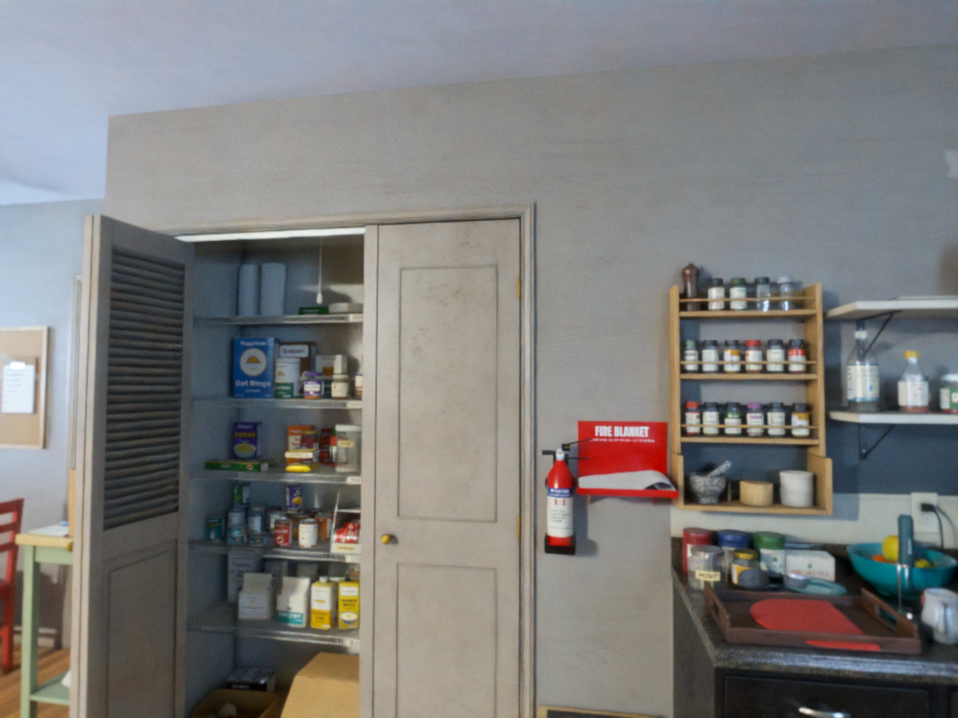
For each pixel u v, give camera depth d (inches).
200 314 105.90
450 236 81.26
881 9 64.82
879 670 47.18
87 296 74.74
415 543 80.15
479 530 78.67
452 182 81.49
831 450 71.38
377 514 81.29
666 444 74.67
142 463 81.73
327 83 82.21
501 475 78.49
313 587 99.76
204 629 100.34
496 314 79.47
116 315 77.58
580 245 77.95
